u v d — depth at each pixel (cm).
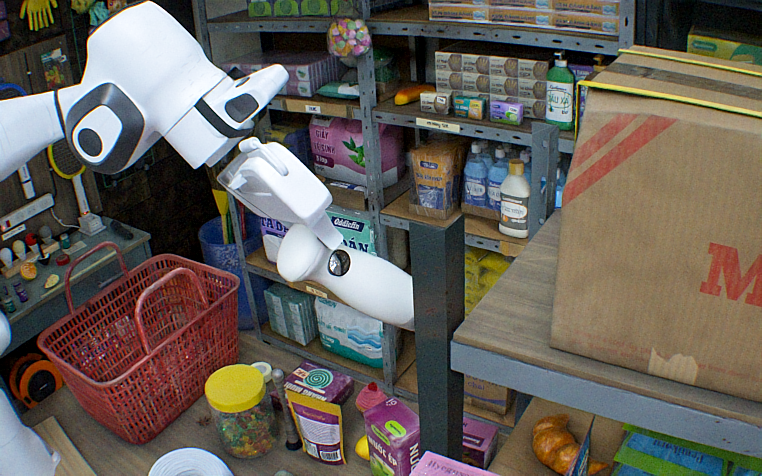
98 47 51.3
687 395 50.3
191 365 121.3
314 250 60.2
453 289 60.7
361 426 118.8
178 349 116.2
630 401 53.0
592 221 50.2
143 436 115.8
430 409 68.4
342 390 123.3
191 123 54.1
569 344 57.0
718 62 60.2
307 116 267.3
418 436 92.1
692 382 50.8
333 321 266.3
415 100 203.0
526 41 161.2
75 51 227.7
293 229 63.3
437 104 189.7
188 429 118.6
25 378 209.4
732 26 156.4
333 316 265.2
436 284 59.5
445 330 61.6
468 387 238.2
